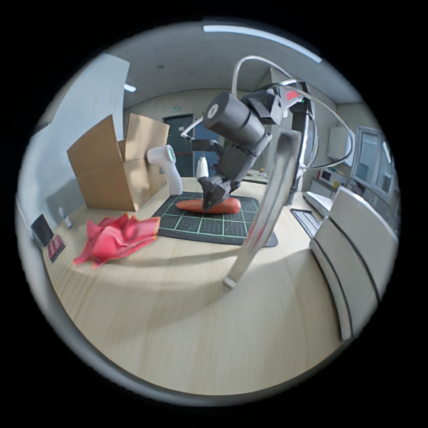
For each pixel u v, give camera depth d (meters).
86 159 0.161
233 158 0.162
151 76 0.811
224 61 0.590
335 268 0.083
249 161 0.161
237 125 0.105
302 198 0.413
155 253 0.167
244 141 0.133
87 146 0.136
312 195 0.325
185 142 2.803
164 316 0.087
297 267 0.138
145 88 1.187
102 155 0.165
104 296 0.082
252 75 0.864
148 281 0.123
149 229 0.198
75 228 0.178
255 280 0.132
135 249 0.159
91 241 0.142
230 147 0.160
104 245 0.128
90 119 0.239
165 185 0.448
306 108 0.126
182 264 0.155
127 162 0.203
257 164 2.059
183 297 0.112
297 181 0.255
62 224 0.174
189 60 0.563
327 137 0.926
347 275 0.053
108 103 0.290
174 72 0.863
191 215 0.260
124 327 0.058
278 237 0.204
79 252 0.124
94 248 0.115
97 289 0.085
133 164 0.227
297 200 0.384
